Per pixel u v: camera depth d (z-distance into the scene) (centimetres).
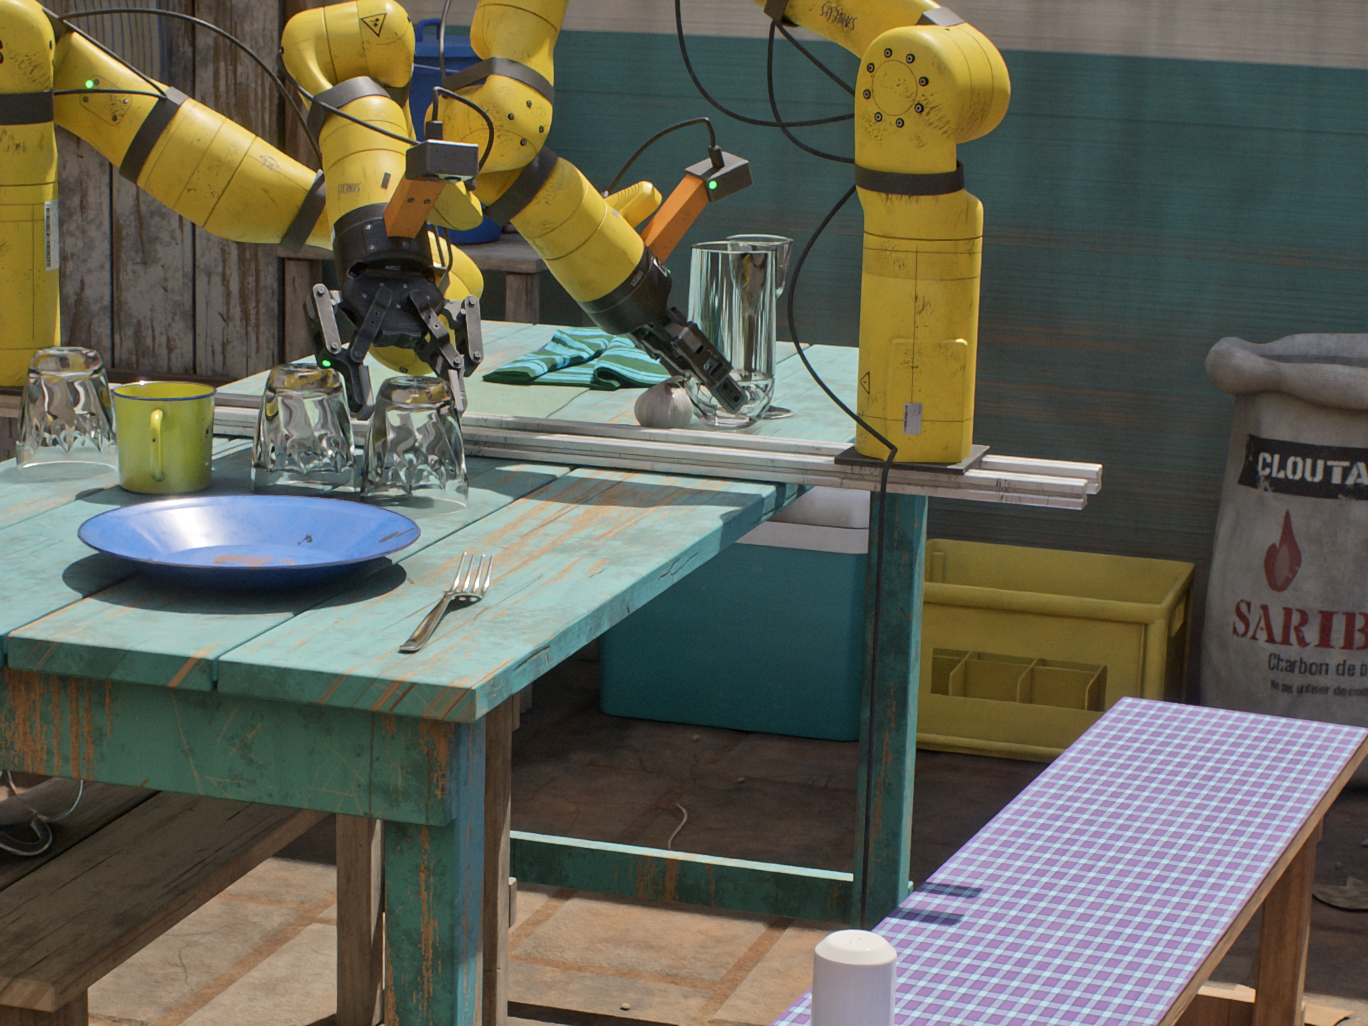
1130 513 454.6
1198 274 443.1
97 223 495.0
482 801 190.5
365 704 181.3
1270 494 404.7
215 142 258.7
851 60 452.6
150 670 185.5
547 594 201.7
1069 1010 210.5
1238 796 261.1
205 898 234.7
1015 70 445.0
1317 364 395.8
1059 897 234.0
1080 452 454.9
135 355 498.2
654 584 210.5
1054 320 451.7
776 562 428.6
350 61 237.7
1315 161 433.9
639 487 237.3
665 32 461.2
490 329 317.2
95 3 476.3
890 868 312.1
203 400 229.4
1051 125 445.1
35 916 224.7
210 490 232.4
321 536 212.9
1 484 233.3
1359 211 433.5
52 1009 211.8
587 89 466.9
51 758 192.5
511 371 282.4
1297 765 270.7
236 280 489.2
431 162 220.9
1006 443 458.3
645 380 284.3
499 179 247.5
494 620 194.4
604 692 442.8
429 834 187.5
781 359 302.7
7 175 256.2
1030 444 457.2
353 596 199.8
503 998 317.0
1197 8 434.6
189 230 489.9
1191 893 235.6
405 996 190.6
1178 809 257.0
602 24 464.1
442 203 232.6
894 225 232.3
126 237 493.8
